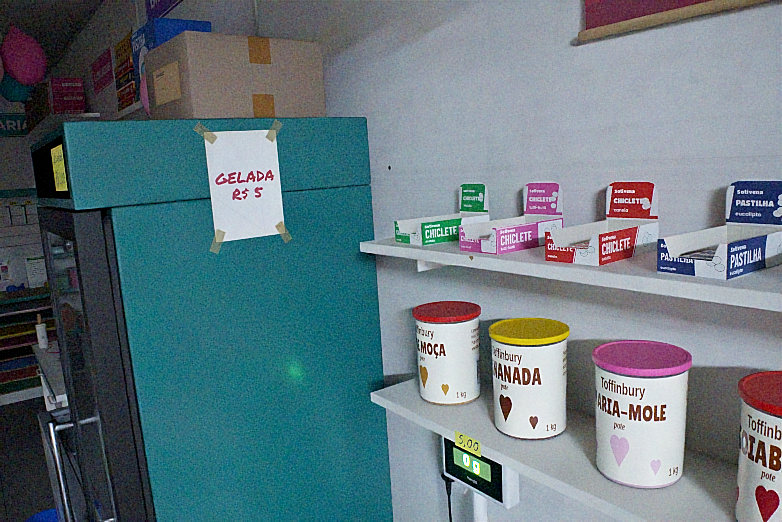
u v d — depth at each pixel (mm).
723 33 757
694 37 788
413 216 1340
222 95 1146
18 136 5468
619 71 886
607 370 843
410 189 1335
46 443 2341
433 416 1063
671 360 779
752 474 654
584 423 994
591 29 893
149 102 1281
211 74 1128
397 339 1462
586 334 1007
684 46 801
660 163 857
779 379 688
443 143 1225
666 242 695
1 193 5212
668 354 803
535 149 1037
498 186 1120
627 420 776
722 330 818
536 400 929
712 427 849
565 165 992
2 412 4966
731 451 830
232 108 1162
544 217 1007
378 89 1375
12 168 5469
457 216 1173
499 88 1082
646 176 877
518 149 1068
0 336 5075
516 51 1038
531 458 890
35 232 5620
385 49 1332
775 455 625
